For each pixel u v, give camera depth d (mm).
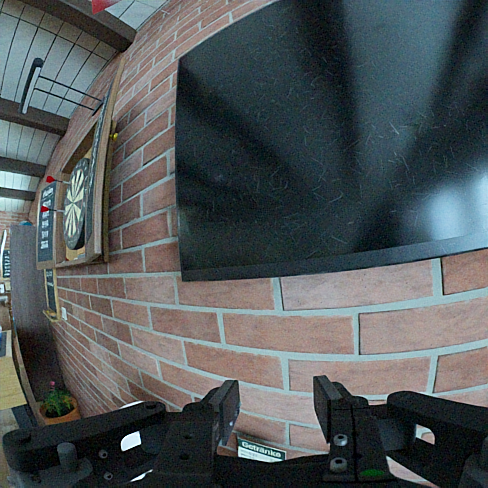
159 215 505
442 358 185
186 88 380
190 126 360
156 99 572
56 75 946
